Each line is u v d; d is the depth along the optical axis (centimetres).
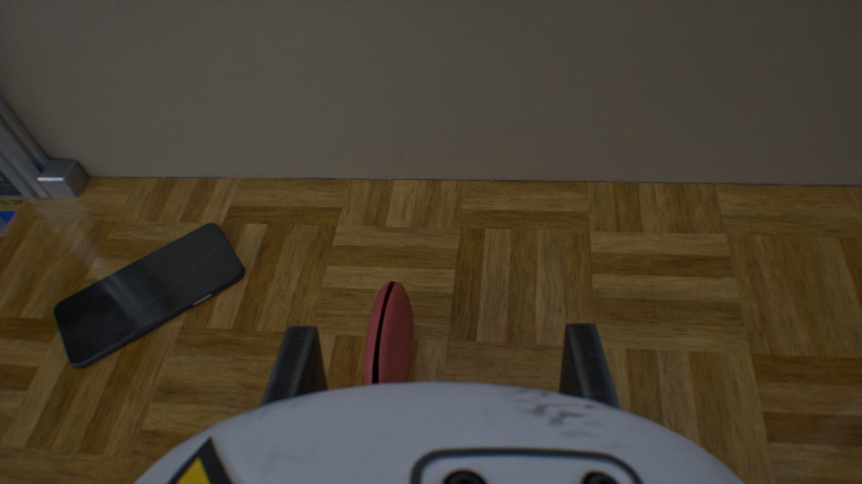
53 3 46.7
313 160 57.3
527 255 51.4
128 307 51.1
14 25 48.7
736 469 39.6
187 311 51.4
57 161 60.6
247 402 45.9
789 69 44.3
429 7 43.8
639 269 49.5
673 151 51.7
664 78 46.2
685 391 43.1
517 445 5.2
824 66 43.8
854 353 43.4
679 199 53.4
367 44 46.8
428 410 5.6
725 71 45.1
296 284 52.0
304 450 5.3
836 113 46.8
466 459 5.0
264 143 56.3
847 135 48.3
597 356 8.3
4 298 54.2
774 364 43.6
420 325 48.4
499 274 50.6
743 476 39.3
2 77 53.2
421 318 48.8
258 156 57.7
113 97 53.7
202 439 6.1
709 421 41.6
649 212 52.9
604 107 49.0
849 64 43.4
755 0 40.6
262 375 47.1
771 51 43.4
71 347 49.3
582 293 48.7
